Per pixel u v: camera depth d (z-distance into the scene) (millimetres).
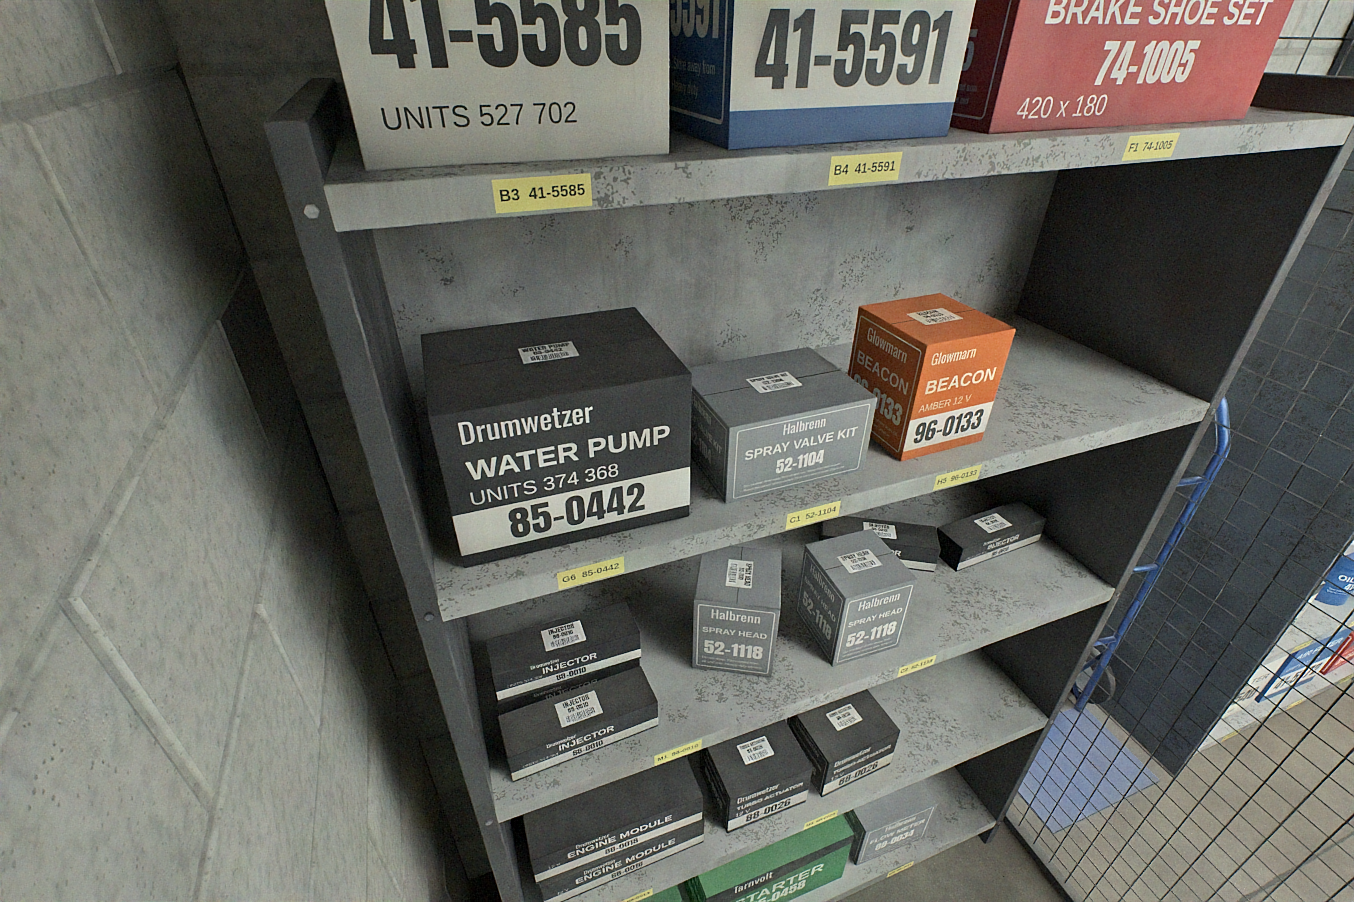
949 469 864
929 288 1208
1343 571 1751
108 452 398
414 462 730
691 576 1257
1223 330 979
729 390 813
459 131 495
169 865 373
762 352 1144
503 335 755
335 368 904
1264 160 892
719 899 1382
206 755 441
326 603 839
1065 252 1195
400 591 1137
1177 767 1896
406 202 471
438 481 837
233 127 732
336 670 818
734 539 780
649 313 1026
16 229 353
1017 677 1516
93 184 449
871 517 1409
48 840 285
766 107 567
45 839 284
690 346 1084
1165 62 692
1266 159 890
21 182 366
